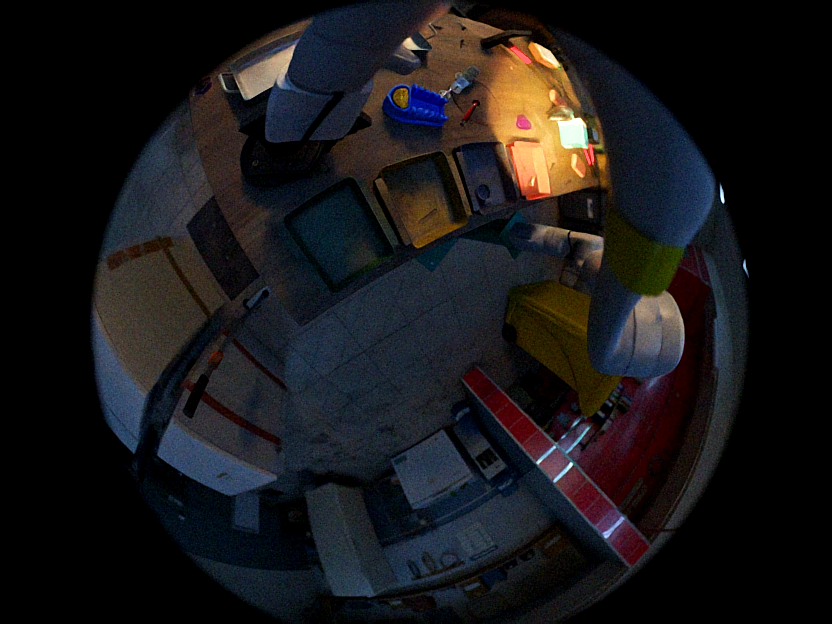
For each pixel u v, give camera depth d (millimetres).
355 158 226
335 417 1602
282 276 266
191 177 328
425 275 1338
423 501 1774
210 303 648
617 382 877
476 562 1198
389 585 804
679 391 1179
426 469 2116
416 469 2154
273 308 981
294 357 1182
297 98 60
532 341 1683
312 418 1493
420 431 2343
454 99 209
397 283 1278
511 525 1511
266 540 1128
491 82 190
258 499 1689
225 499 1135
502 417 1593
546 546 946
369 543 1349
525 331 1742
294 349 1162
